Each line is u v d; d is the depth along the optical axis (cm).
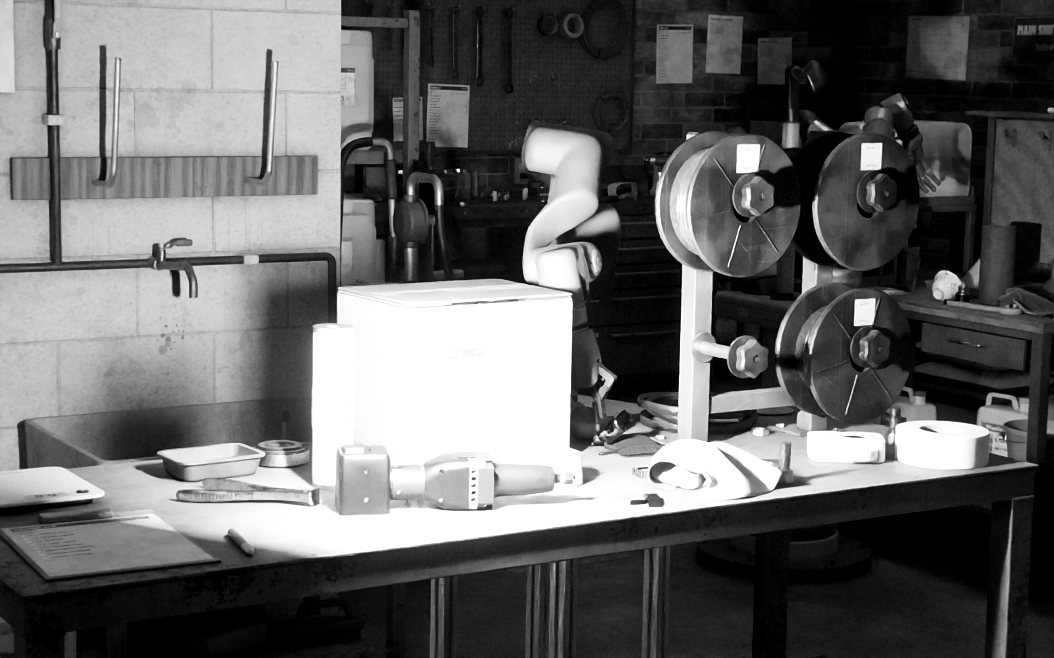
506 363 321.5
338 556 265.1
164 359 498.2
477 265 844.0
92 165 479.7
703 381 342.2
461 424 318.0
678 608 555.1
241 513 287.4
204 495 293.0
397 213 563.4
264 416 507.6
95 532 273.0
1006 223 646.6
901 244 347.7
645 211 869.4
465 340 316.5
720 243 326.5
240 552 265.1
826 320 340.8
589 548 287.5
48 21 467.7
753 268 330.9
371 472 286.9
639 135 947.6
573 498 301.2
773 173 330.6
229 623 472.5
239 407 503.7
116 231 487.4
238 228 504.4
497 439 322.4
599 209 389.9
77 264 478.7
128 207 488.3
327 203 516.8
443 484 289.7
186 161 492.3
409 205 559.8
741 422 357.3
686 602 561.3
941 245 959.3
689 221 322.7
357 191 858.9
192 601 255.1
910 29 969.6
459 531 278.9
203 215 498.9
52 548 264.0
